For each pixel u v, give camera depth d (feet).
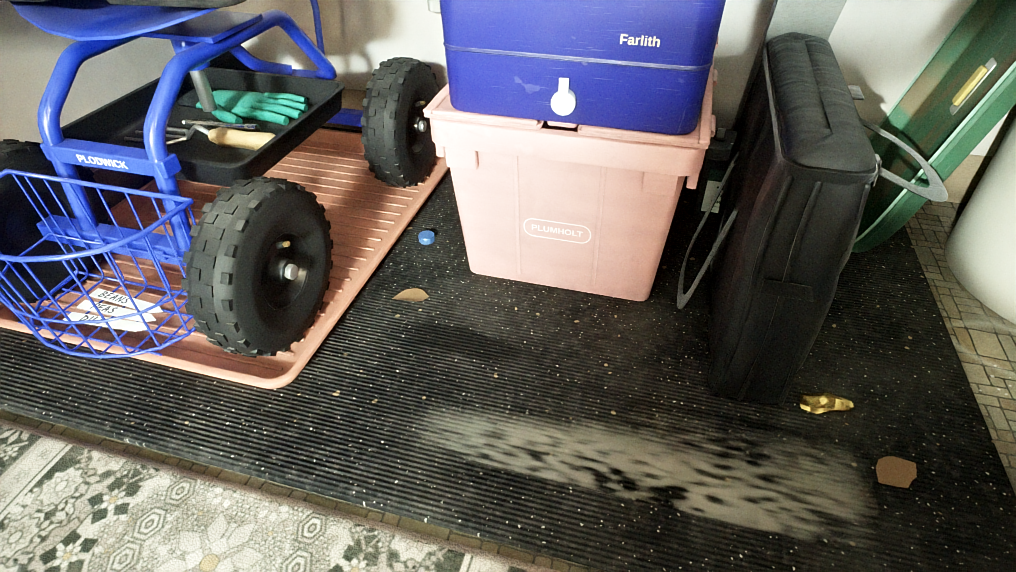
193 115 3.387
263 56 4.685
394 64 3.593
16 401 2.668
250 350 2.558
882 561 2.084
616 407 2.627
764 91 2.584
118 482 2.345
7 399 2.677
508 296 3.212
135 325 2.714
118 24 2.454
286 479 2.353
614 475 2.360
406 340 2.959
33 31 3.184
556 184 2.789
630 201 2.743
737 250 2.532
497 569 2.070
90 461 2.420
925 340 2.915
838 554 2.104
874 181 2.027
